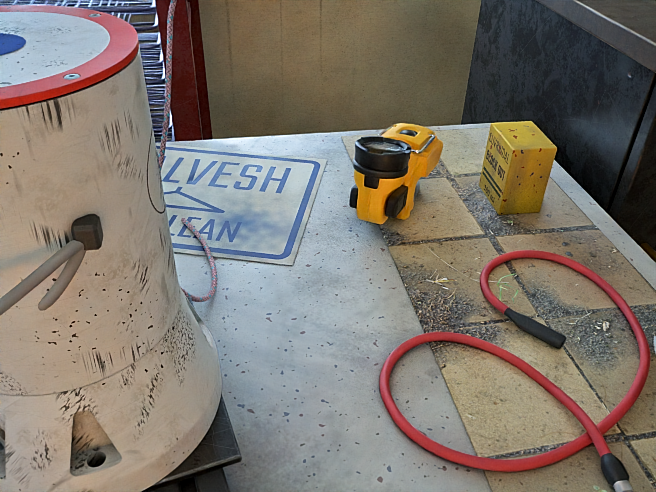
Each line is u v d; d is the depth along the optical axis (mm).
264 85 1801
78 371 272
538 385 435
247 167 680
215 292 510
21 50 233
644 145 612
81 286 249
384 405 419
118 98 230
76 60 226
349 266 543
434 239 576
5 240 224
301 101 1852
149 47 826
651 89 596
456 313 494
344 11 1714
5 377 266
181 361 319
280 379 436
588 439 391
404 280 526
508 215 613
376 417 411
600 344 470
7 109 199
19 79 210
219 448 335
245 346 461
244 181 655
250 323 481
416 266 542
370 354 457
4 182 211
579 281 531
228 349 458
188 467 325
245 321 483
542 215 615
